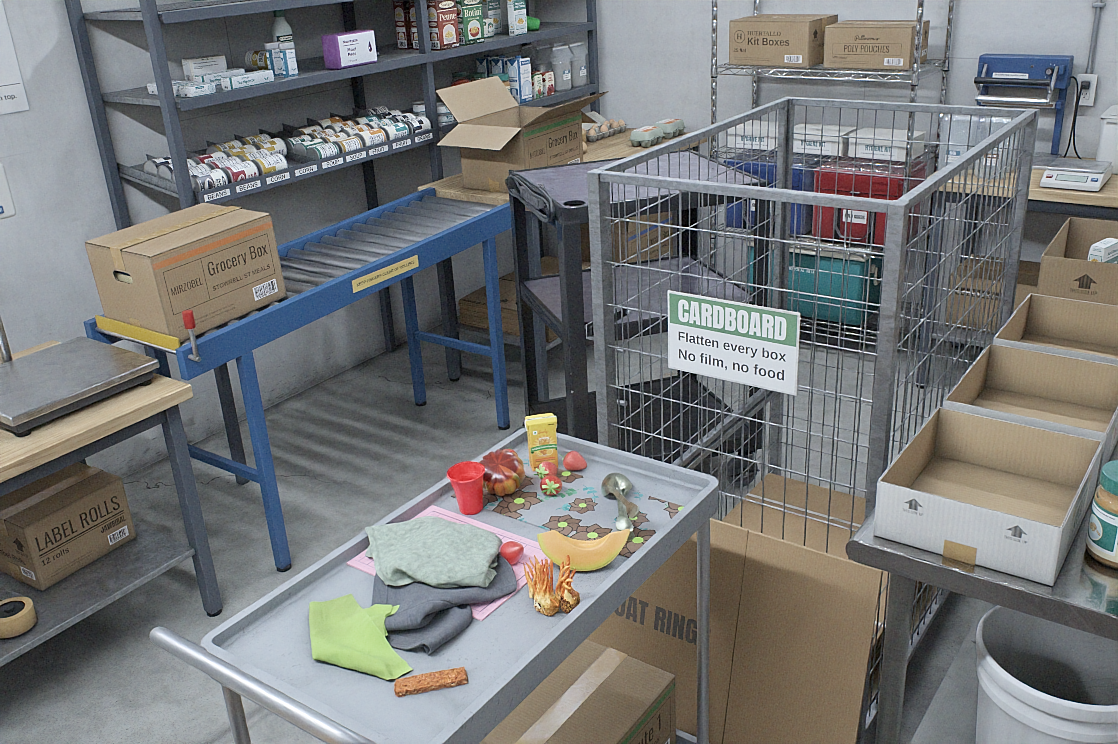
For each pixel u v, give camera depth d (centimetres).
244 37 389.3
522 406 421.6
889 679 177.4
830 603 218.5
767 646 228.9
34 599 272.6
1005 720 174.6
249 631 161.0
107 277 287.5
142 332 286.8
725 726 238.5
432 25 411.8
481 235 368.3
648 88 505.0
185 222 297.0
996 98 394.2
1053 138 402.2
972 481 178.6
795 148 434.7
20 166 330.4
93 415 260.3
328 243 361.7
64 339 353.8
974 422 181.2
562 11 518.0
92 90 340.9
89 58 338.0
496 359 391.1
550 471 196.9
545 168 345.4
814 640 222.0
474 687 146.5
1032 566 151.7
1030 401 205.7
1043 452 175.9
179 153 326.1
